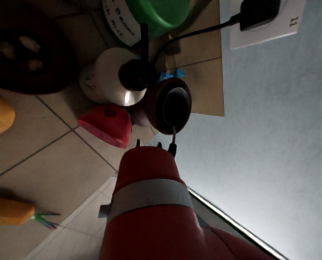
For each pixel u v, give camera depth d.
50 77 0.174
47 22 0.152
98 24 0.206
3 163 0.171
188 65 0.286
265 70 0.200
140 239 0.063
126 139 0.198
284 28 0.154
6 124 0.152
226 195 0.631
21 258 0.211
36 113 0.181
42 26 0.155
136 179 0.093
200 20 0.212
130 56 0.134
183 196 0.091
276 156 0.287
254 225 0.630
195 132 0.456
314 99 0.182
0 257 0.192
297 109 0.204
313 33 0.147
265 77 0.206
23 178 0.189
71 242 0.973
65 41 0.166
